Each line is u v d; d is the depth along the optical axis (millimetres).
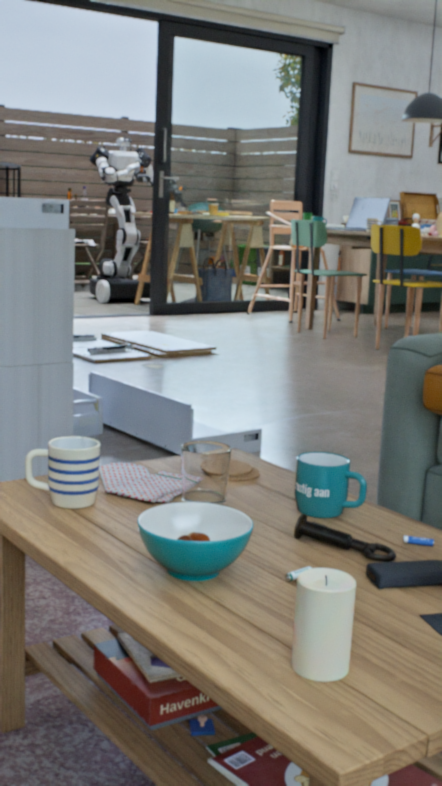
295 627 956
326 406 4282
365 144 8307
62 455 1402
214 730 1345
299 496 1441
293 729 855
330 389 4691
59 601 2070
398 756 834
